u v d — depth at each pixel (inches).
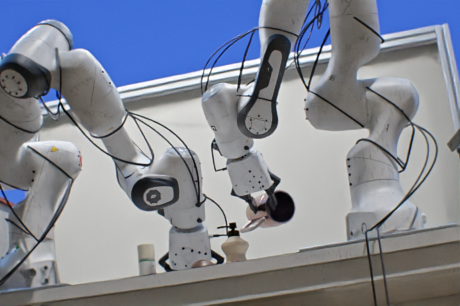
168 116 109.46
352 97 75.34
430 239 65.91
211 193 105.06
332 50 76.94
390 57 104.33
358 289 81.42
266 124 83.71
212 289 69.52
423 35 102.46
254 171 89.99
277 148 104.61
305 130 104.38
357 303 89.84
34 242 79.59
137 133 109.86
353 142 102.44
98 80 74.15
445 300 92.22
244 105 83.86
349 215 73.68
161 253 104.44
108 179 109.03
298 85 106.28
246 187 91.04
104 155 110.14
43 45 74.03
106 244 106.56
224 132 87.82
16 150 80.64
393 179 73.47
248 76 107.66
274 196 92.54
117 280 71.34
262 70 82.59
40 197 81.19
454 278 81.93
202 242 82.57
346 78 75.30
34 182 81.71
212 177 105.62
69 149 82.98
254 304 83.31
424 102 101.64
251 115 83.45
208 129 107.58
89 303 71.79
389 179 73.34
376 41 75.96
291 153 103.99
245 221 102.98
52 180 81.95
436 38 102.14
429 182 98.77
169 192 79.15
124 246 105.89
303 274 68.03
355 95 75.38
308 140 103.92
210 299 69.32
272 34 82.29
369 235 68.35
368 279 66.63
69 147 83.15
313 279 67.72
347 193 100.85
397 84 76.01
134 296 70.99
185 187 80.02
